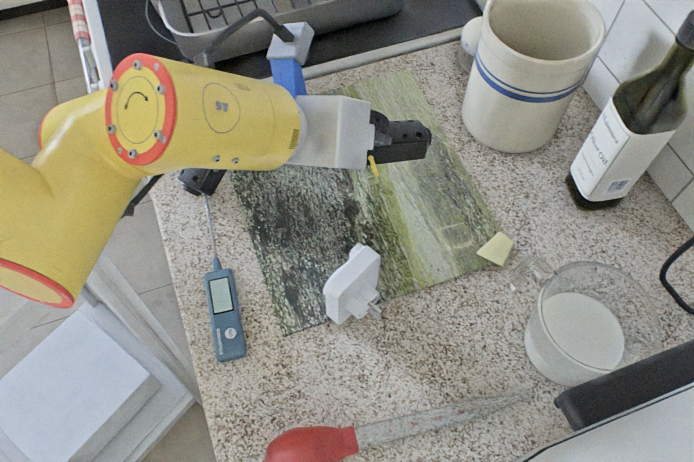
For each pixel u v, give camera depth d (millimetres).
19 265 407
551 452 371
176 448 1456
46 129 496
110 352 1320
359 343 649
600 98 814
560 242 715
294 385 625
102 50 864
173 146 406
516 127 734
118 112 427
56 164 446
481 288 684
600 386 455
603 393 452
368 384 626
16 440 1224
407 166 765
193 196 742
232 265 695
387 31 885
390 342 650
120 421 1305
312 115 527
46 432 1232
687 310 666
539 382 630
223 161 459
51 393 1273
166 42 868
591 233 722
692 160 691
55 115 495
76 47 2141
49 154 453
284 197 739
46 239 421
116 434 1325
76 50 2134
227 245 708
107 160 462
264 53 859
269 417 608
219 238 713
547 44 763
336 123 513
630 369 462
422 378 630
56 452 1213
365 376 631
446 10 910
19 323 742
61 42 2153
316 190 745
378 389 624
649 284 689
